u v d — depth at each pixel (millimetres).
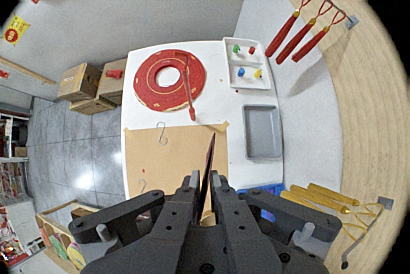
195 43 411
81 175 1205
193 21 612
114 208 57
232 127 399
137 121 411
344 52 95
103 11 386
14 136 1124
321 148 225
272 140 390
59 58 576
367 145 89
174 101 394
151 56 404
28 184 1282
